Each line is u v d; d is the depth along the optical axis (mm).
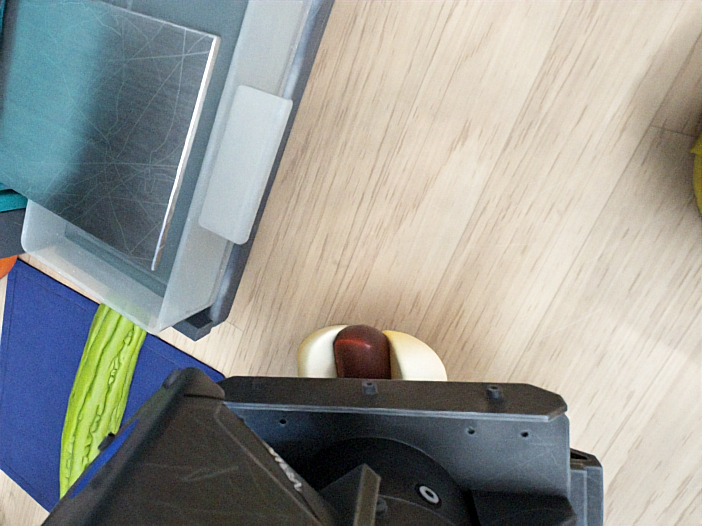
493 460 181
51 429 429
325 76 270
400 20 248
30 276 419
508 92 228
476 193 239
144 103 208
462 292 248
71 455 364
